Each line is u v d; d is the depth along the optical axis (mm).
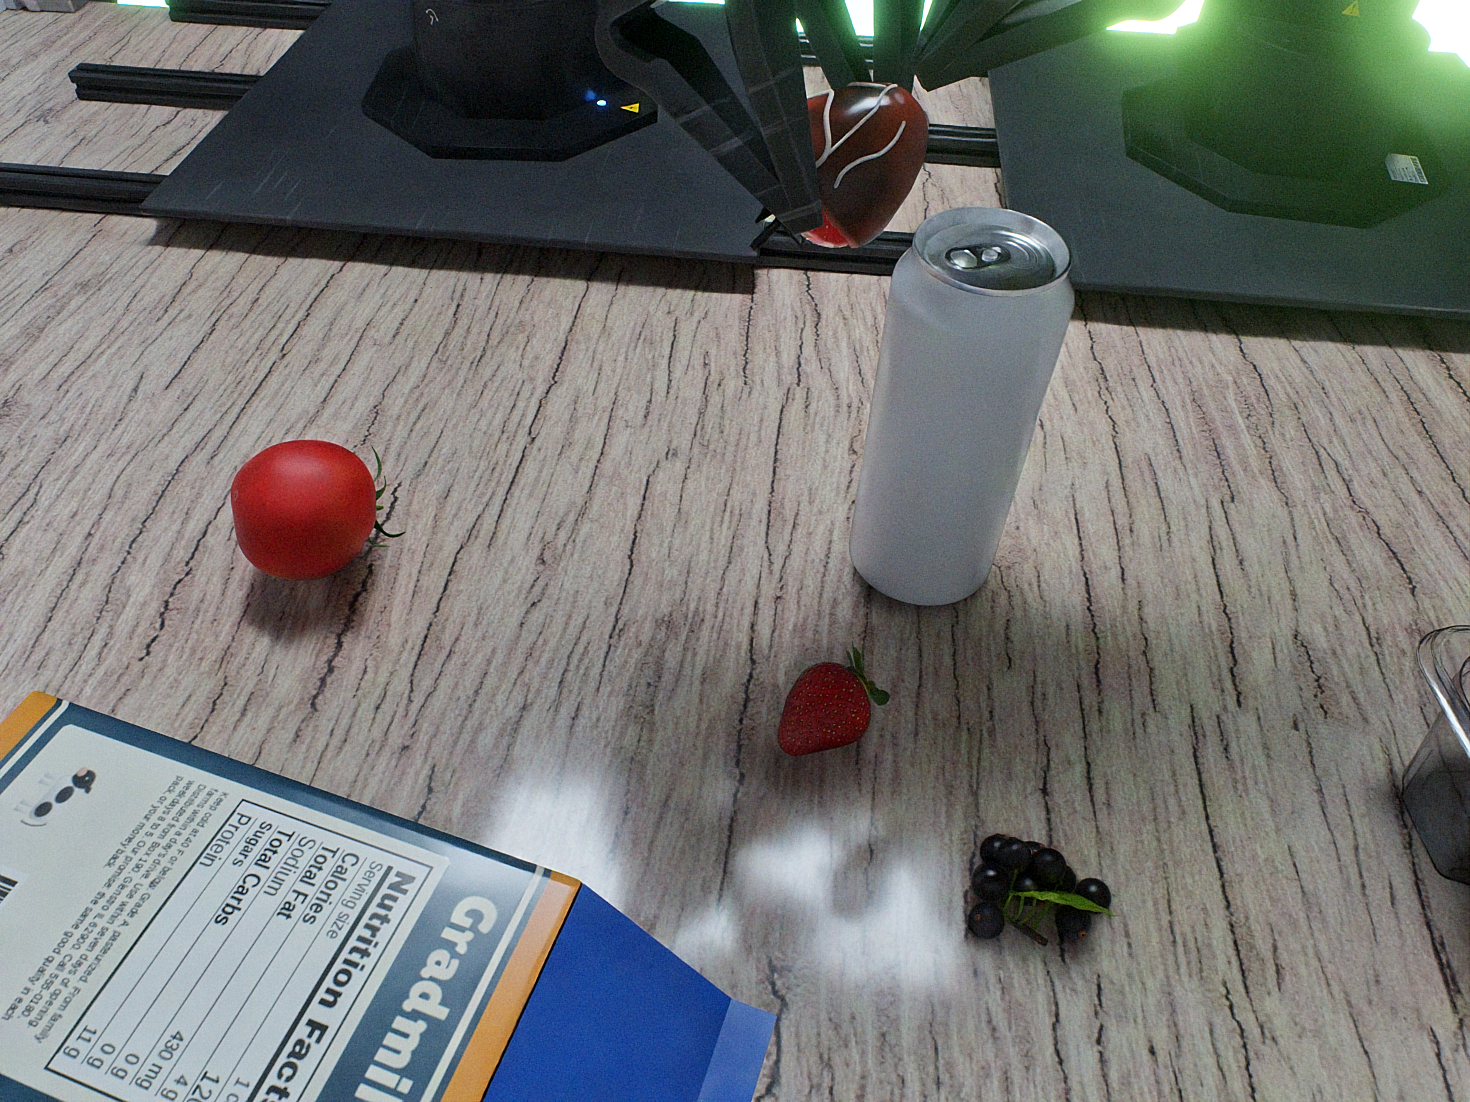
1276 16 659
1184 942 369
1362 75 626
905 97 301
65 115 767
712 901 376
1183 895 381
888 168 300
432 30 676
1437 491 530
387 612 461
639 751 417
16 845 283
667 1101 279
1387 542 505
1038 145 715
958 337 358
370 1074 246
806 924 371
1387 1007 356
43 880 276
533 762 412
